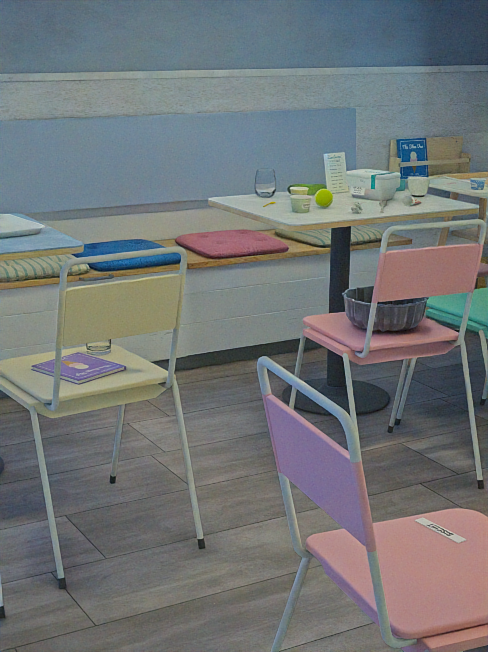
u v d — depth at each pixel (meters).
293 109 5.097
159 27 4.692
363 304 3.393
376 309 3.386
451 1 5.394
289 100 5.075
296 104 5.098
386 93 5.327
